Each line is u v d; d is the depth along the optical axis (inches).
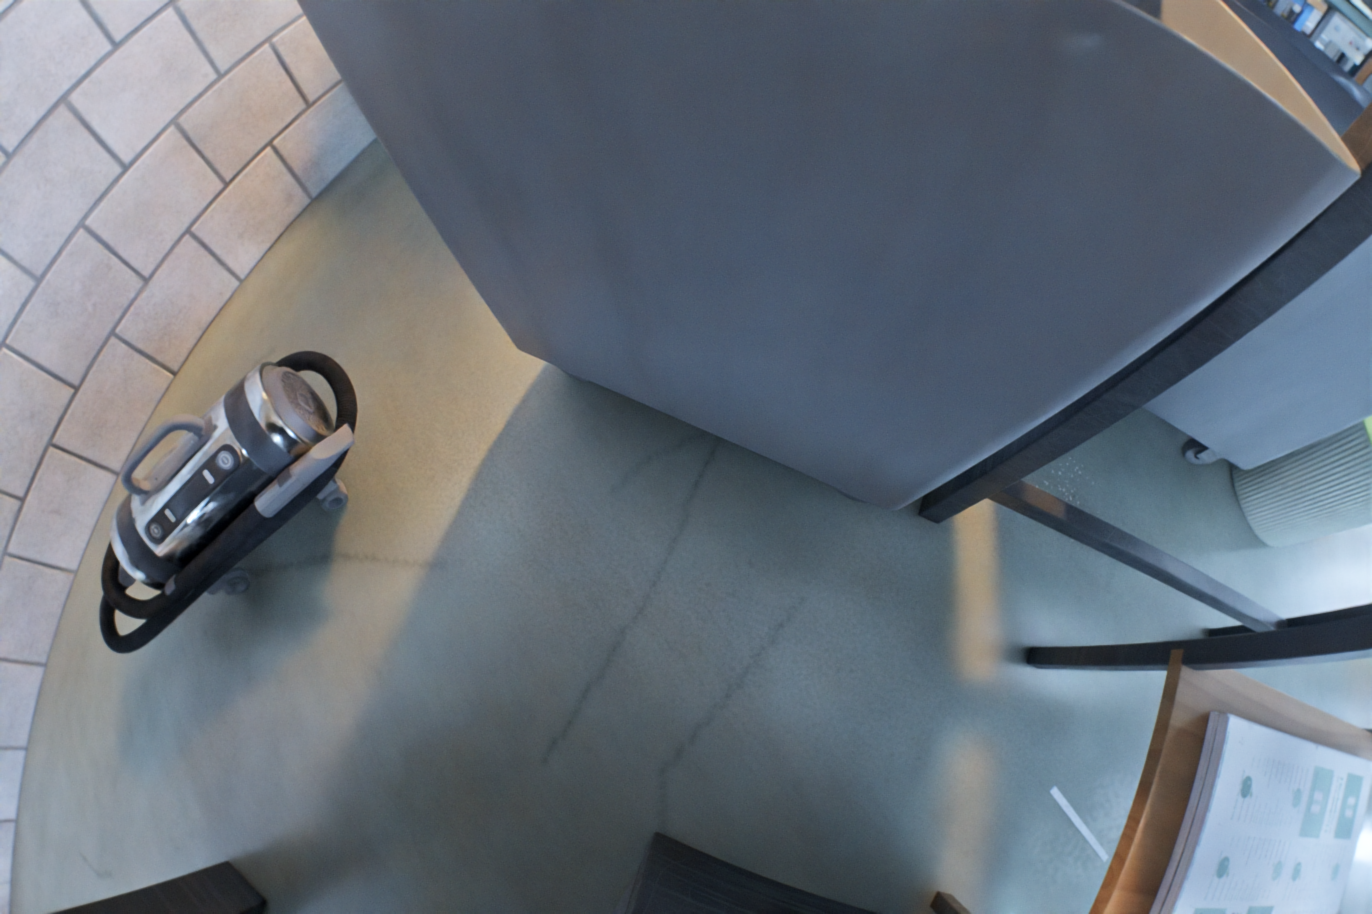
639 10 7.65
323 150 41.84
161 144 24.95
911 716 25.40
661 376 23.62
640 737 25.42
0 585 18.62
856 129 8.33
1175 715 13.56
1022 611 27.36
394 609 28.04
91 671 24.18
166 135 24.98
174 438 33.07
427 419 33.05
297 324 37.07
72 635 25.19
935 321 12.03
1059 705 24.91
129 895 11.17
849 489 25.59
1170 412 26.70
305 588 28.37
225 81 27.56
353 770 23.94
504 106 11.39
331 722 25.04
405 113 12.93
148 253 28.32
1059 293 9.13
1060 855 21.04
